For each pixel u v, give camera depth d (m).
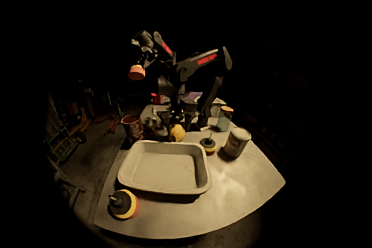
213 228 0.115
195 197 0.191
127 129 0.280
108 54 4.583
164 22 2.267
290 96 0.790
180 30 2.974
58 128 0.663
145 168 0.259
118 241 0.251
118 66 5.779
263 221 0.376
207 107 0.397
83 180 0.652
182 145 0.307
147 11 1.252
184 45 5.098
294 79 0.423
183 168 0.272
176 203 0.175
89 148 1.187
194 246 0.335
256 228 0.344
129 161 0.235
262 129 1.064
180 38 3.950
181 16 1.536
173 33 3.318
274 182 0.180
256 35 1.015
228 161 0.296
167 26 2.636
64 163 0.678
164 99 1.019
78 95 1.519
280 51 0.445
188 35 3.463
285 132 0.963
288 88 0.545
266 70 0.922
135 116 0.318
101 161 1.031
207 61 0.294
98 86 3.220
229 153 0.314
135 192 0.186
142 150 0.309
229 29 1.769
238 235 0.352
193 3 1.089
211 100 0.408
